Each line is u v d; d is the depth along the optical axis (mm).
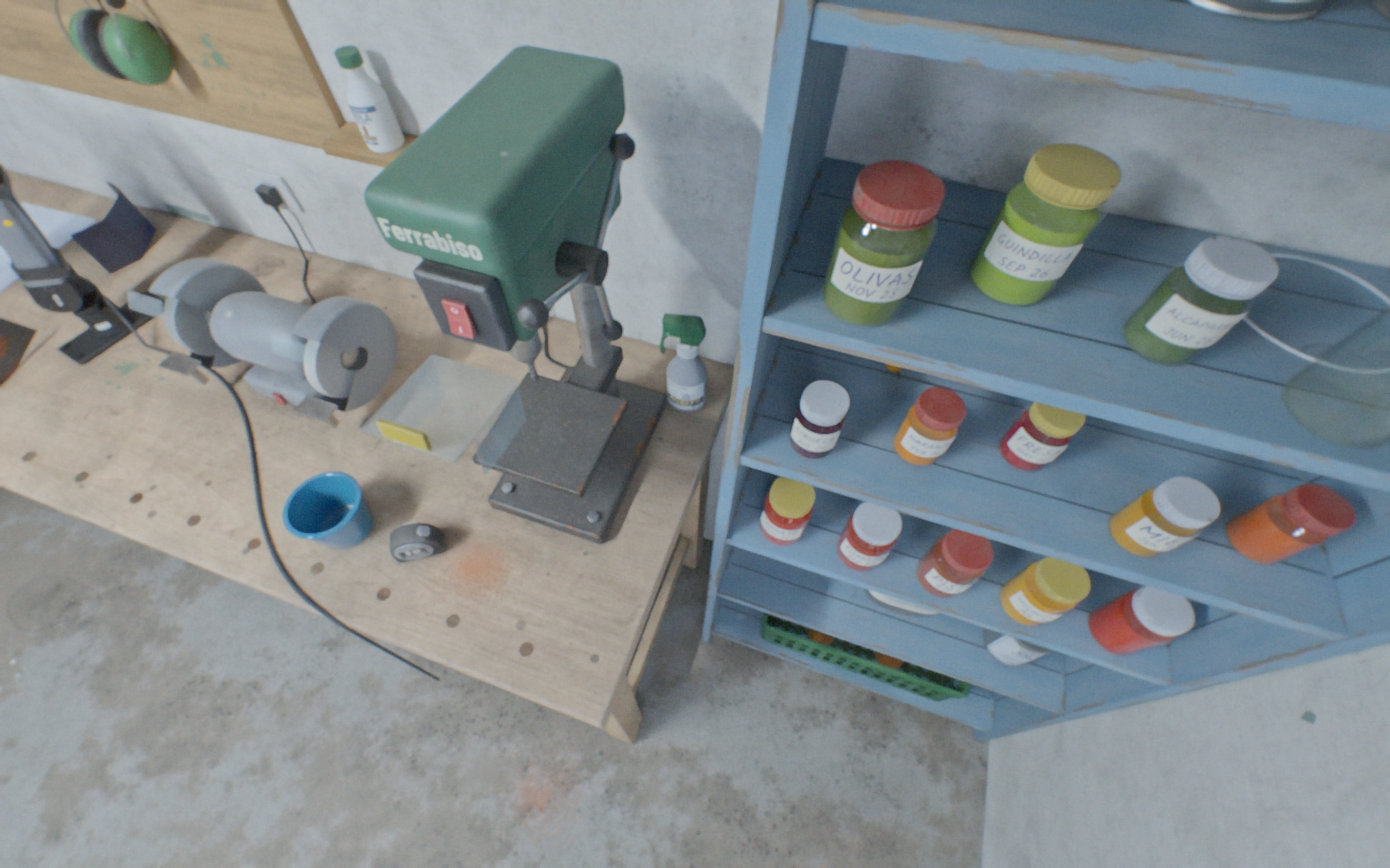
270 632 1737
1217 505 674
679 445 1050
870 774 1540
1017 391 564
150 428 1068
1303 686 777
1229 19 354
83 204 1426
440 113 912
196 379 1058
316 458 1033
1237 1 351
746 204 856
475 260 506
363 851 1448
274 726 1600
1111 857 1023
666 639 1728
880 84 670
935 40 361
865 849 1452
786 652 1595
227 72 967
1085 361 567
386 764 1551
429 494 995
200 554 935
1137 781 1016
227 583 1819
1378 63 325
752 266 545
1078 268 639
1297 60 327
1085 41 339
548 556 935
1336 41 339
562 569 923
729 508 966
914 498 794
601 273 633
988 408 877
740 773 1541
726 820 1484
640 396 1073
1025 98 634
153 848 1450
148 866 1431
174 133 1168
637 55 738
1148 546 720
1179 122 605
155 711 1620
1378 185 591
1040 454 773
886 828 1476
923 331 588
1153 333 549
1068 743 1238
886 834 1469
